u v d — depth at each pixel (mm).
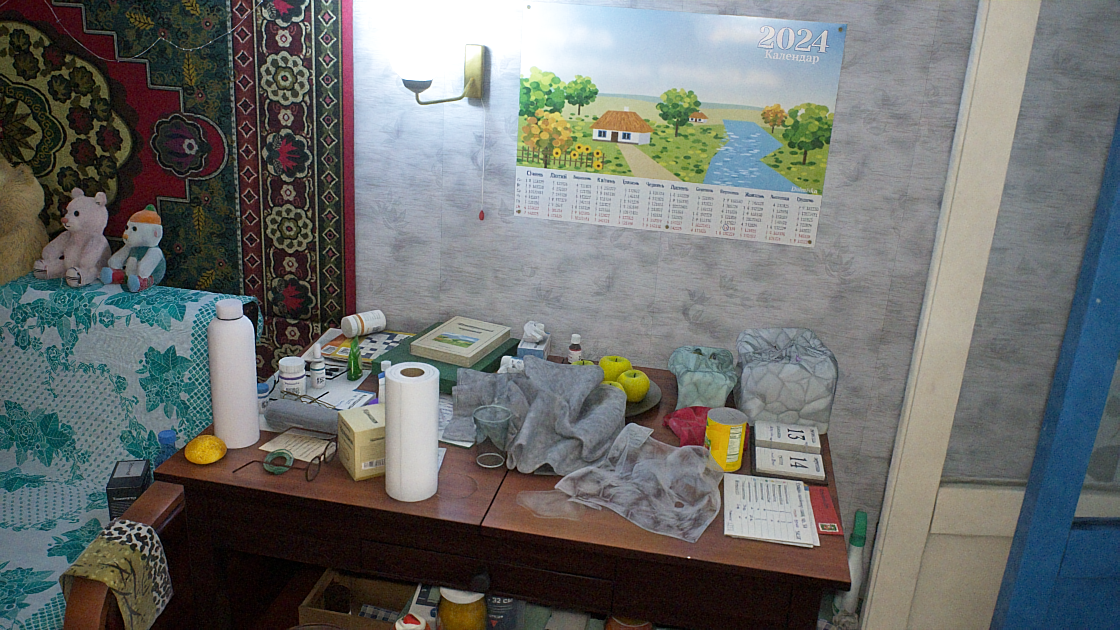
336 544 1707
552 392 1890
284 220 2361
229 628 1865
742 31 2029
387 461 1640
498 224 2271
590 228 2232
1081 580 1528
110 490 2038
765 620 1591
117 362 2287
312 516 1697
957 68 1973
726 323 2244
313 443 1819
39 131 2413
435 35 1956
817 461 1839
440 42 1968
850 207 2105
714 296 2228
